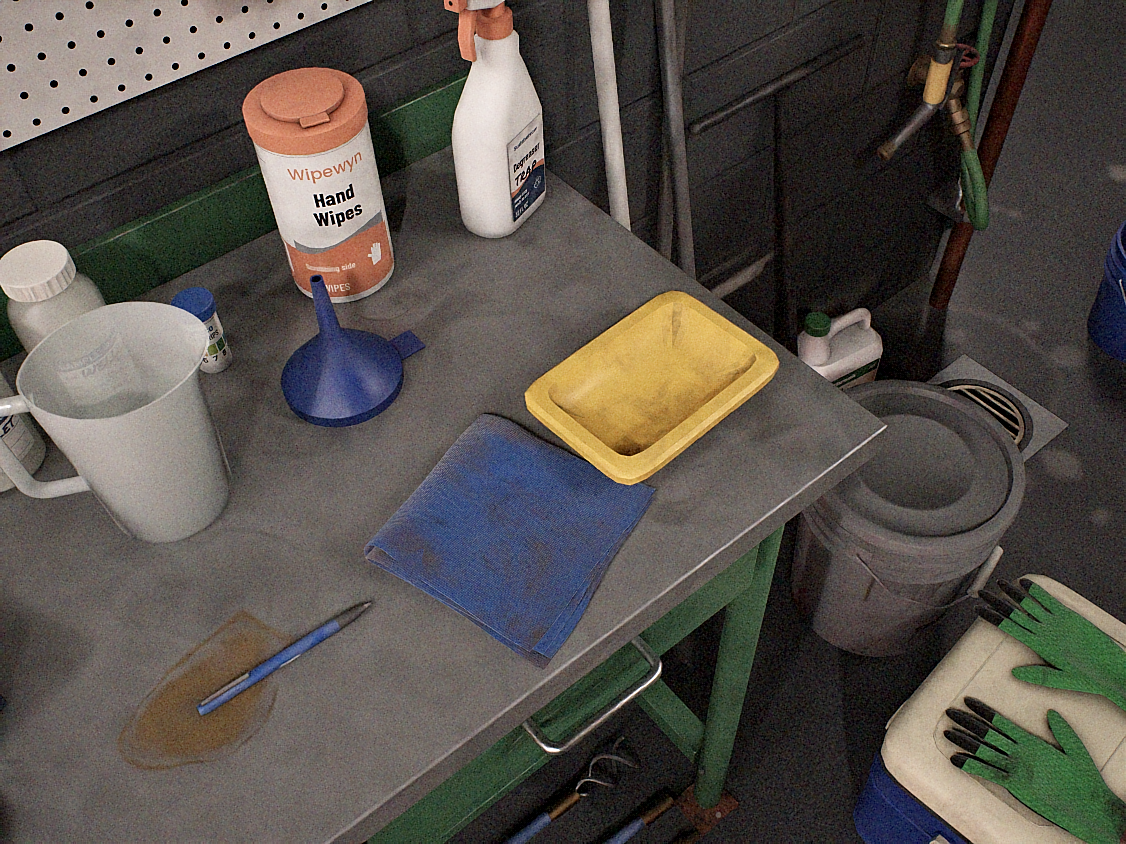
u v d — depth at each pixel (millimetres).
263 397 978
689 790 1637
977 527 1501
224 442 946
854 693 1735
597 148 1408
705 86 1474
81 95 910
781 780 1648
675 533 869
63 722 781
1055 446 2044
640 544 863
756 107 1580
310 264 1015
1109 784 1318
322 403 943
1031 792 1292
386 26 1087
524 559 850
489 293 1057
